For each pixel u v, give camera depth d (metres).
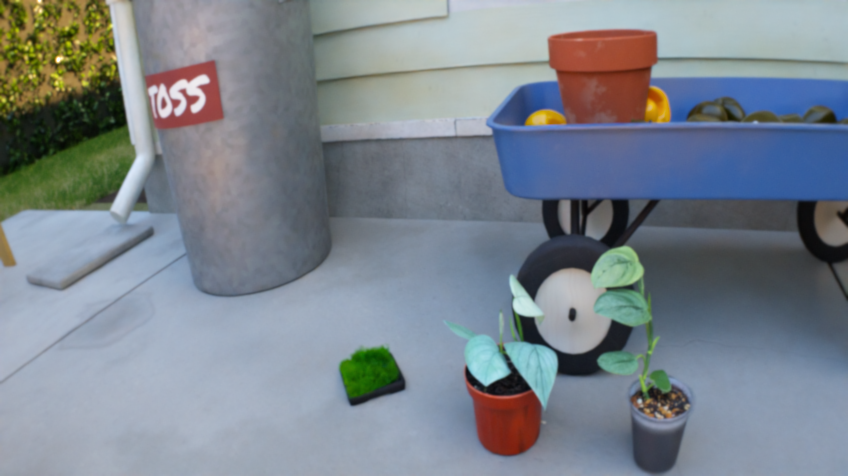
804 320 0.882
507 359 0.787
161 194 2.028
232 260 1.279
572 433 0.763
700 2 1.159
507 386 0.729
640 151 0.754
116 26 1.770
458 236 1.461
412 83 1.509
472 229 1.490
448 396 0.882
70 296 1.440
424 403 0.874
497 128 0.815
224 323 1.195
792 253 1.107
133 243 1.747
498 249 1.355
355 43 1.538
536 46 1.342
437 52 1.449
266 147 1.231
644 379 0.676
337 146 1.646
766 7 1.095
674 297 1.038
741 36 1.136
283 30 1.206
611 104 0.886
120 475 0.774
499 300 1.134
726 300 0.994
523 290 0.780
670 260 1.176
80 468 0.789
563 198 0.824
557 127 0.773
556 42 0.902
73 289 1.485
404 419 0.845
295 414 0.885
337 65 1.576
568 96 0.932
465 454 0.760
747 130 0.689
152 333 1.188
